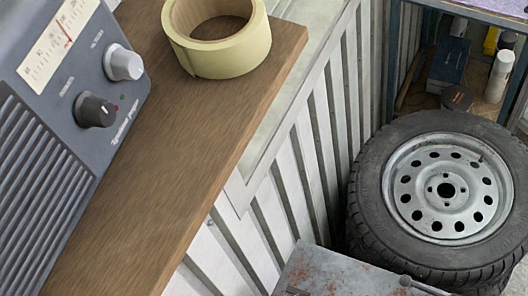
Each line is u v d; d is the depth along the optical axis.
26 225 0.356
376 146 1.484
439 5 1.302
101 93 0.399
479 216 1.774
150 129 0.458
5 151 0.324
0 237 0.337
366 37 1.377
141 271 0.405
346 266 1.116
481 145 1.509
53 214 0.378
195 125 0.460
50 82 0.347
